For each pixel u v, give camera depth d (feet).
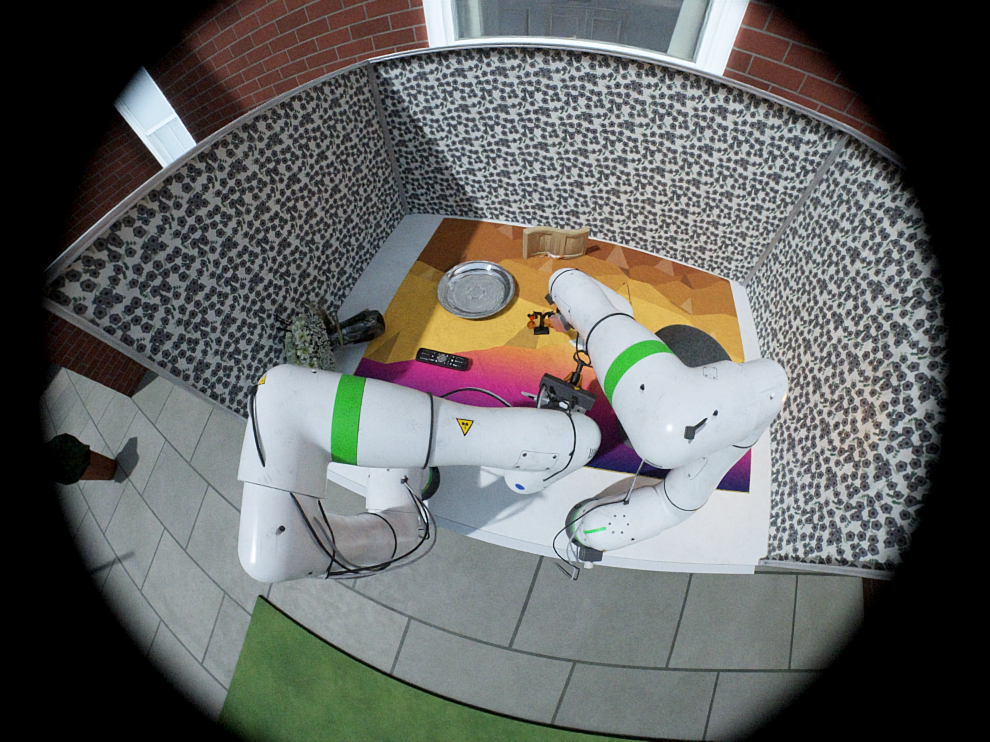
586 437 1.532
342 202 3.382
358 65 2.425
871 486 1.222
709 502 2.522
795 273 2.609
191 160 1.350
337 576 1.035
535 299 3.883
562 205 4.131
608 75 2.254
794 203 2.456
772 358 3.017
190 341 1.832
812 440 2.009
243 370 2.533
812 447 1.985
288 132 2.119
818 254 2.169
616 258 4.217
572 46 2.044
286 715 2.644
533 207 4.321
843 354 1.777
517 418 1.461
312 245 3.139
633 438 1.161
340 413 1.106
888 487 1.086
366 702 2.948
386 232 4.621
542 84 2.584
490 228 4.634
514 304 3.859
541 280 4.037
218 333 2.135
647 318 3.676
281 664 3.154
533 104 2.855
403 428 1.199
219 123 4.032
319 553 0.961
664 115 2.422
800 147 1.904
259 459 0.887
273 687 2.891
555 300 2.234
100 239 0.942
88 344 4.727
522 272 4.122
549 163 3.573
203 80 3.099
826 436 1.830
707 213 3.279
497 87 2.744
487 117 3.160
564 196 3.981
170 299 1.560
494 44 2.214
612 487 2.746
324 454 1.104
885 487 1.109
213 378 2.148
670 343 2.442
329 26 2.473
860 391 1.524
